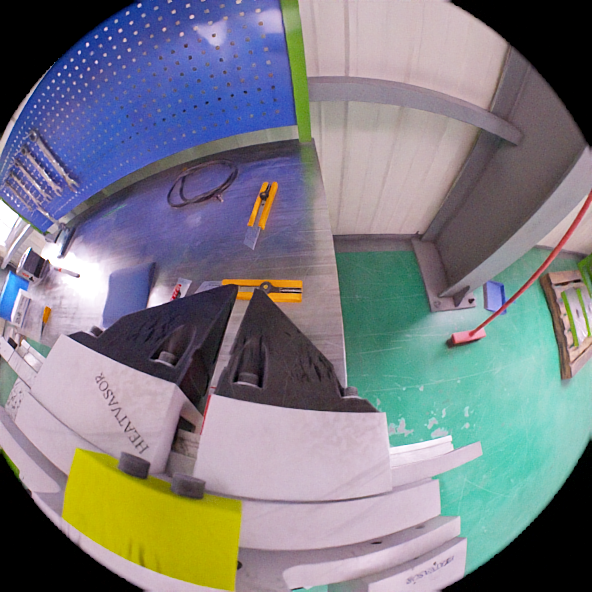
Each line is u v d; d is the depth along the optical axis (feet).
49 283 1.593
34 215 1.597
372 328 3.558
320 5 0.579
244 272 1.172
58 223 1.610
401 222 3.772
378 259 4.081
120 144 1.342
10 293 2.419
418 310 3.559
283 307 1.062
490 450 2.104
